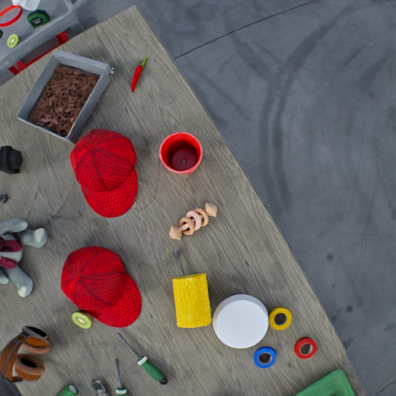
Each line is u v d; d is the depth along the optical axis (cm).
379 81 176.9
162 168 91.0
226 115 176.5
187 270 86.5
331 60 179.9
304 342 80.3
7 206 91.4
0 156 84.3
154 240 88.1
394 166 168.5
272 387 80.3
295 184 169.3
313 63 179.9
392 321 154.9
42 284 87.3
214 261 86.6
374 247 162.2
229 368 81.8
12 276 83.5
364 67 178.7
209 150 91.3
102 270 78.1
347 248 162.9
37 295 86.8
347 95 176.0
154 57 96.7
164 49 97.0
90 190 88.9
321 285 160.6
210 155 91.1
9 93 97.6
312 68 179.4
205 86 179.7
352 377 79.3
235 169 90.2
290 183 169.5
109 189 87.3
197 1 190.0
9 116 96.2
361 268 160.8
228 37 184.5
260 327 77.6
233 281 85.6
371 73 177.9
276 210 167.6
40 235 84.8
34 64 98.9
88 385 82.1
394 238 162.3
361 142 171.4
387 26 183.6
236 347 77.1
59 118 92.2
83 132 93.8
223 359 82.3
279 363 81.4
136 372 82.5
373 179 167.9
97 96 93.0
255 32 184.5
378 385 148.7
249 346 77.0
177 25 187.3
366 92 176.0
